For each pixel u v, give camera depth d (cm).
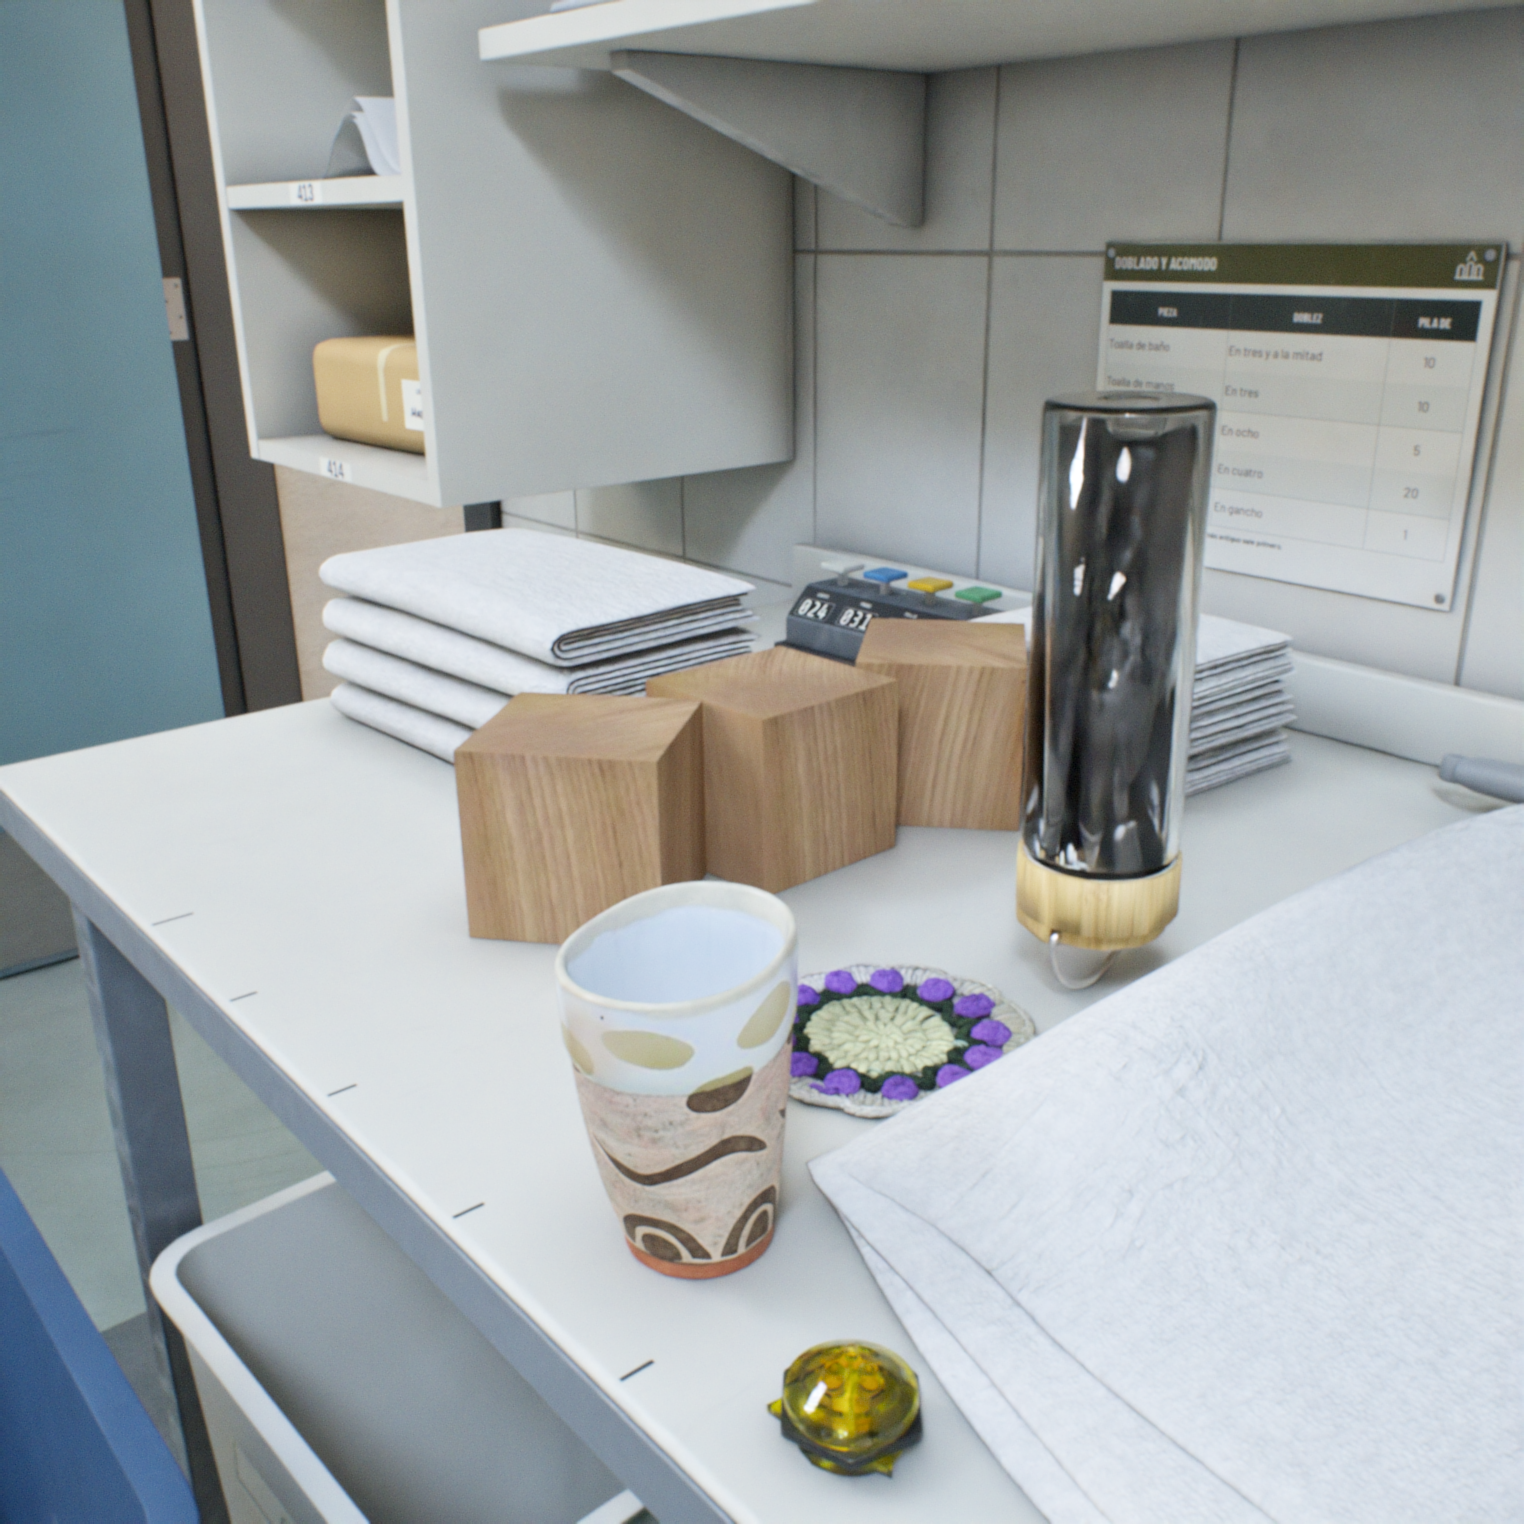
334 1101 57.2
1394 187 87.6
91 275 235.2
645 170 116.2
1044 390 110.9
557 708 72.8
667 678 77.4
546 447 116.8
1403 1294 43.8
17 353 231.2
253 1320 106.1
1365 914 57.5
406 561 94.5
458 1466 122.2
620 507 157.5
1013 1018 61.8
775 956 44.7
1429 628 92.1
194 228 247.2
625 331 118.8
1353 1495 37.0
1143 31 89.3
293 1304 108.1
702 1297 46.5
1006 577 117.9
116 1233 190.1
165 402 247.5
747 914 49.4
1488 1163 49.8
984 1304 44.5
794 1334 44.9
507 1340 47.6
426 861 78.9
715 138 119.7
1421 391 88.8
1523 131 81.5
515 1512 127.7
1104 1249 45.0
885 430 124.6
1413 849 61.0
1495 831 63.7
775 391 130.5
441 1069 59.3
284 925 71.8
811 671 78.4
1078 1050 50.5
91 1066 228.4
